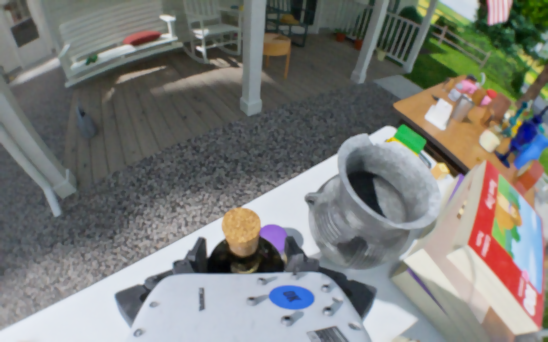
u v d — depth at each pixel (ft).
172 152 4.863
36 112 5.975
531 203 1.566
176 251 1.118
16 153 2.290
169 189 4.218
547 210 4.678
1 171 3.971
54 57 11.028
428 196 0.761
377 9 5.636
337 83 7.809
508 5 3.934
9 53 8.848
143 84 6.975
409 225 0.639
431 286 0.857
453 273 0.772
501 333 0.541
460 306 0.705
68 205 3.693
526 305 0.486
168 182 4.323
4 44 8.034
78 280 2.812
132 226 3.621
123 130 5.289
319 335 0.207
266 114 6.018
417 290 0.927
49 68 9.385
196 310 0.247
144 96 6.422
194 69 7.790
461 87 2.705
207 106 6.114
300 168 4.826
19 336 0.583
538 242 0.697
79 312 0.804
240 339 0.199
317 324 0.228
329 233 0.900
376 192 1.190
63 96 6.655
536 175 1.341
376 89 7.970
